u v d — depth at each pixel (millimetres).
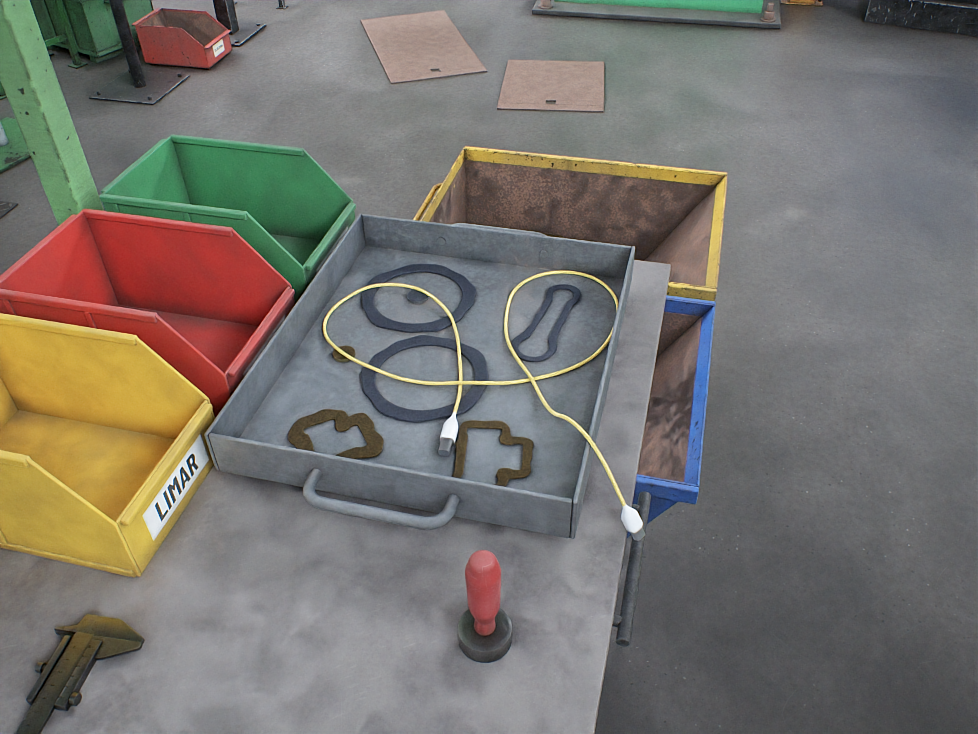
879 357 2210
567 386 822
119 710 602
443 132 3248
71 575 689
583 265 956
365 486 712
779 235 2657
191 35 3904
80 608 666
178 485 721
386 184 2954
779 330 2303
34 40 888
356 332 892
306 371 846
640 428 801
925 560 1733
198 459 747
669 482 1314
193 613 660
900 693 1521
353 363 854
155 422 789
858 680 1541
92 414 806
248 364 812
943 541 1768
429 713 595
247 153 997
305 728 589
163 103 3504
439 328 888
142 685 616
